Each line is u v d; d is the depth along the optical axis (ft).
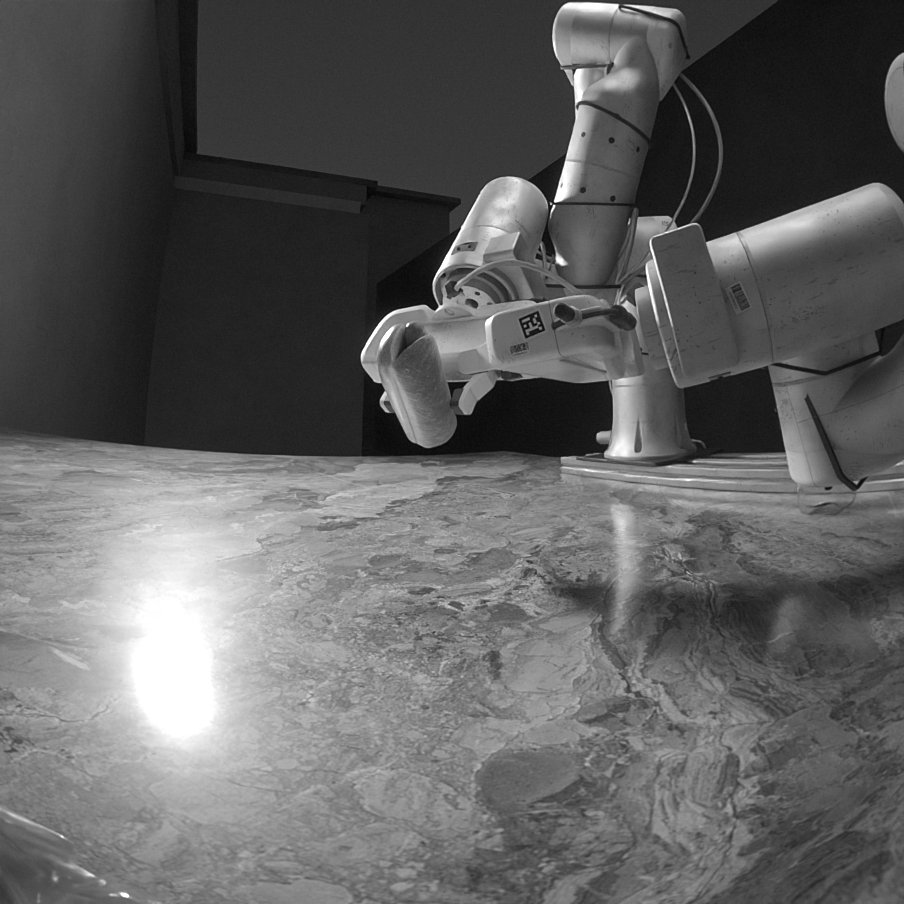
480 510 1.921
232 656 0.657
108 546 1.106
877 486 1.184
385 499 2.158
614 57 2.127
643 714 0.451
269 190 16.717
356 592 1.015
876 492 1.175
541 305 1.029
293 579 1.075
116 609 0.749
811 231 0.884
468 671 0.648
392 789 0.352
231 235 15.576
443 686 0.602
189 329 14.283
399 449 24.242
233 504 1.846
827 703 0.300
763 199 8.335
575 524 1.598
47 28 3.768
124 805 0.238
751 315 0.913
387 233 41.681
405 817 0.299
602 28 2.110
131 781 0.287
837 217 0.860
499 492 2.313
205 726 0.443
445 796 0.336
